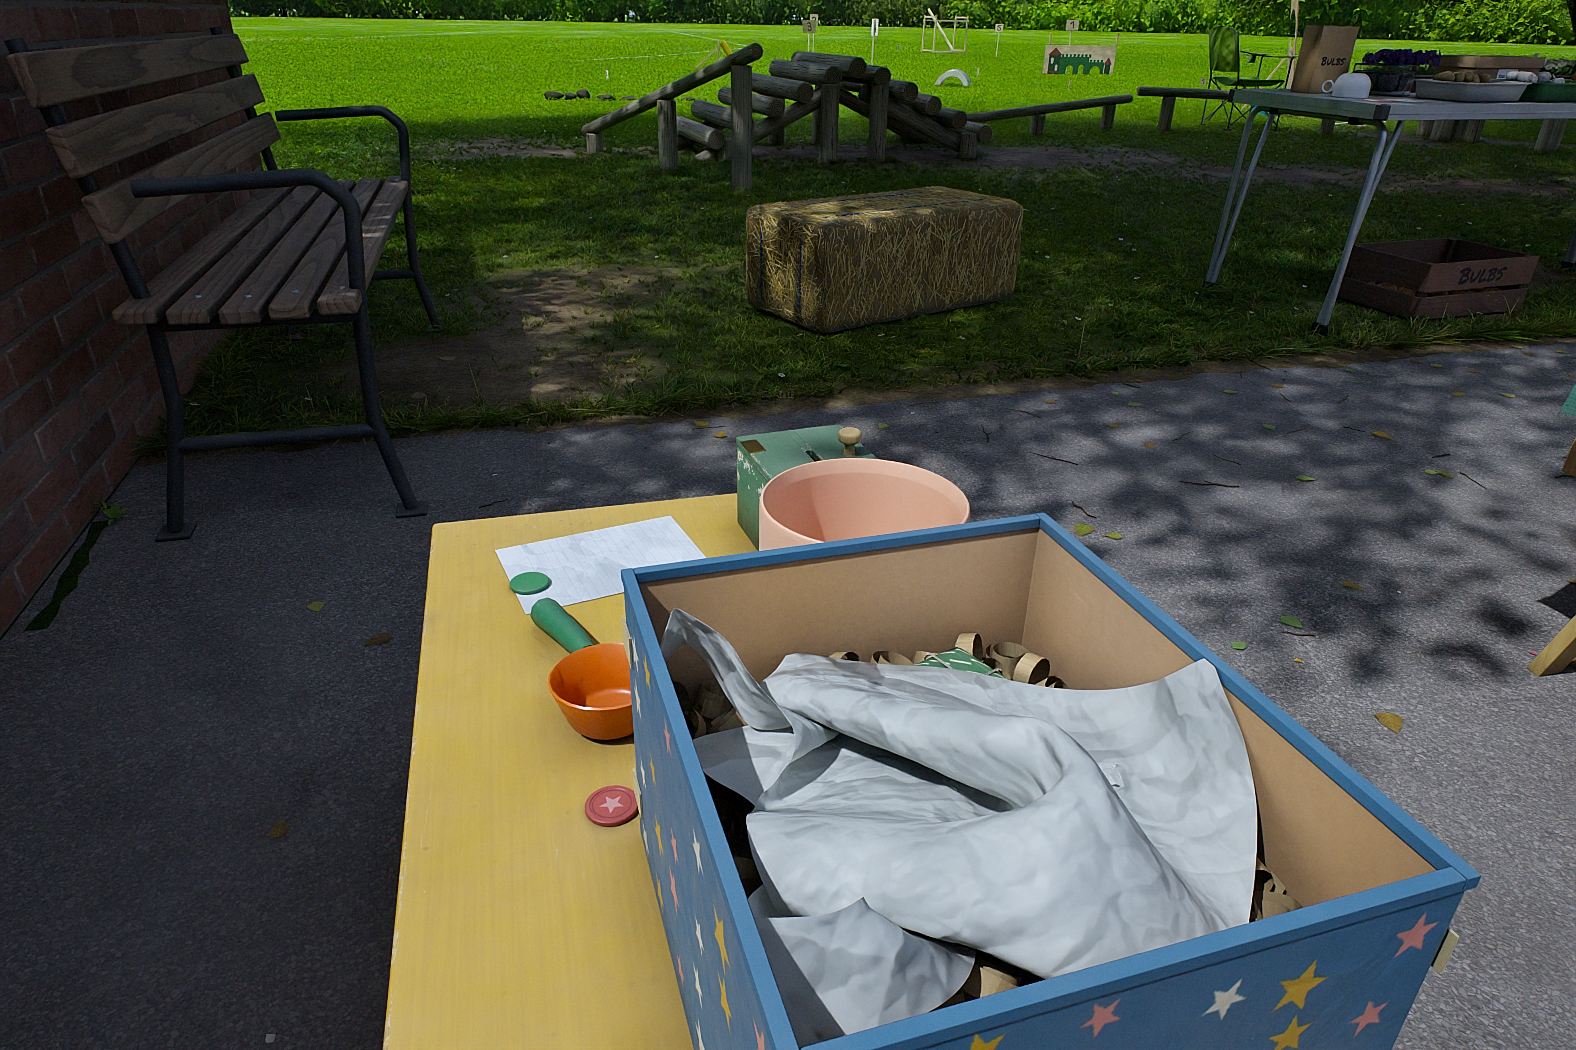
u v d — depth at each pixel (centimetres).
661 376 275.7
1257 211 534.6
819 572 57.1
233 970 103.7
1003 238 339.2
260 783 128.7
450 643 80.6
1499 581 180.9
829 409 254.7
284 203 254.9
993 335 316.6
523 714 72.6
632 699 56.7
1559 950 108.6
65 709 141.6
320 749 134.8
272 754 133.8
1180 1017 33.5
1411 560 187.5
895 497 77.4
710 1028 42.2
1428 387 277.7
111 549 183.4
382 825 122.4
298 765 131.9
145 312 162.8
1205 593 175.4
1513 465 229.0
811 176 625.6
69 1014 98.9
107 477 203.0
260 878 114.7
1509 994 103.5
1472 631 165.7
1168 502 208.5
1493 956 107.7
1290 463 228.0
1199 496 211.4
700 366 284.1
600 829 62.5
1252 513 204.4
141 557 180.9
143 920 109.2
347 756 133.6
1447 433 246.5
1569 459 149.4
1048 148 783.4
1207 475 221.2
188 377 258.6
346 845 119.4
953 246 327.1
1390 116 286.8
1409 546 192.5
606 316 329.4
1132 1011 32.4
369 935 107.9
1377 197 585.0
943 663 57.4
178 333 255.5
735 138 539.2
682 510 102.9
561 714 72.7
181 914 110.0
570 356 290.5
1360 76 308.1
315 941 107.1
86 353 199.6
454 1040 49.6
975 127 714.9
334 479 212.2
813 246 300.5
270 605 167.1
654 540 96.8
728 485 212.6
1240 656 158.1
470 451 226.8
